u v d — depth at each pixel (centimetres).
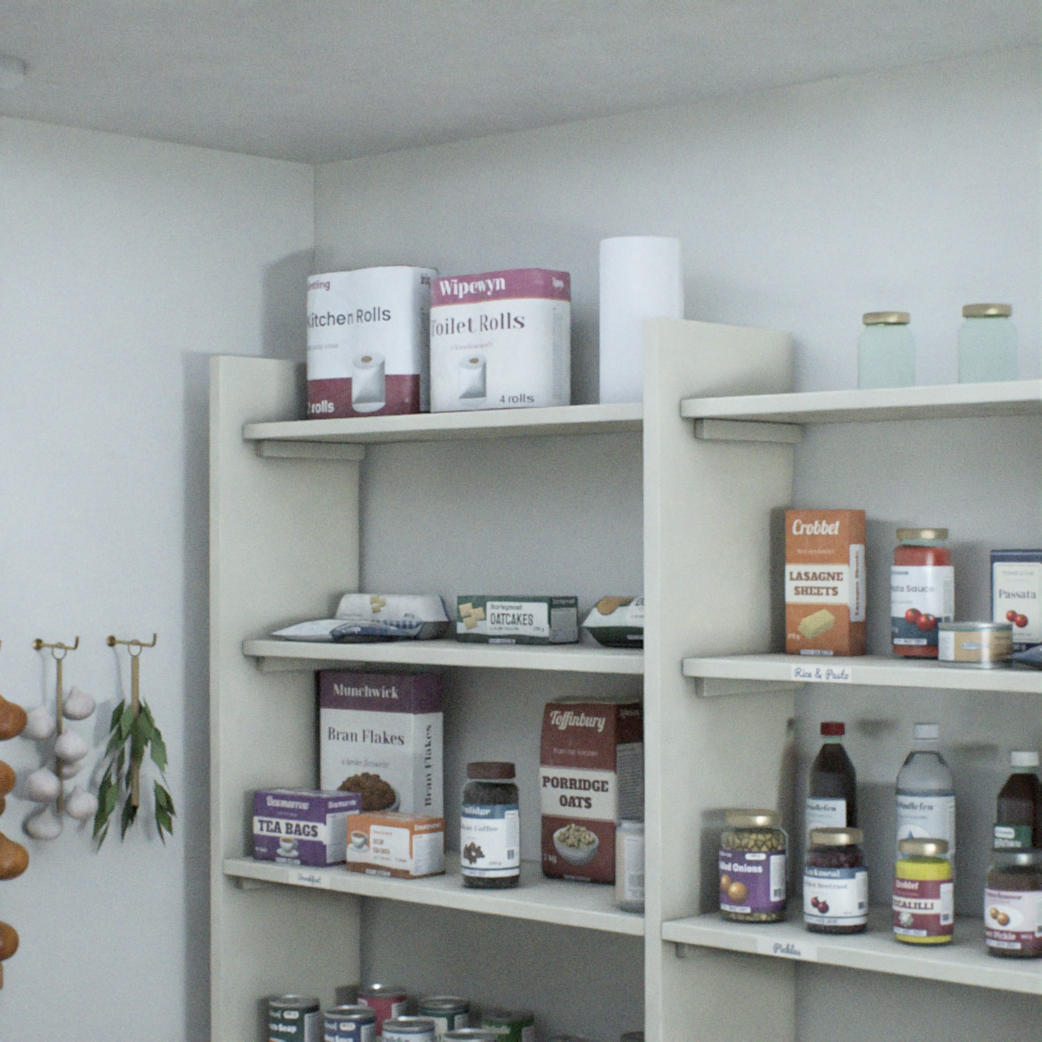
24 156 326.8
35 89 305.1
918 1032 290.0
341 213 363.3
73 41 275.8
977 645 259.4
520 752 336.7
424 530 350.4
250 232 357.8
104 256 337.0
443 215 347.9
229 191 354.7
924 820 277.7
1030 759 270.4
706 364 287.7
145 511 342.2
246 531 340.4
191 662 348.5
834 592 288.1
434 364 325.2
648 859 281.3
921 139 290.3
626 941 322.8
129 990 339.3
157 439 344.0
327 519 352.4
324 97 311.6
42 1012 327.8
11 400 324.8
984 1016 283.5
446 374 322.9
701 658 283.6
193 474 349.1
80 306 333.8
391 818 319.6
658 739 280.4
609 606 312.1
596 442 327.0
